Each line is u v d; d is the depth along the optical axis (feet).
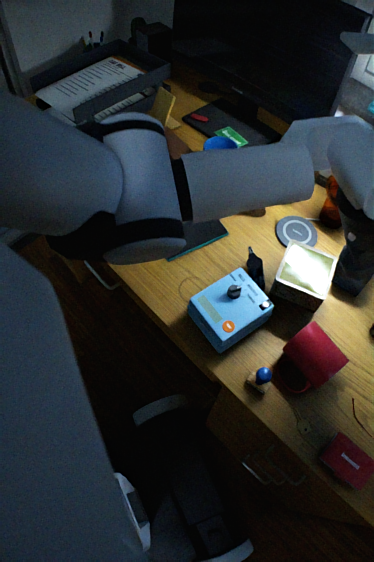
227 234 2.693
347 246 1.712
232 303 2.191
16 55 3.374
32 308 0.245
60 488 0.178
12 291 0.236
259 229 2.752
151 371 4.691
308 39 2.217
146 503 3.433
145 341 4.884
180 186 1.143
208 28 2.755
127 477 3.555
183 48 3.094
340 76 2.225
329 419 2.089
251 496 3.973
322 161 1.380
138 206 1.009
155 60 3.269
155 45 3.427
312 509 2.884
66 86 3.180
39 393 0.207
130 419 4.382
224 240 2.691
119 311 5.079
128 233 1.005
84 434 0.218
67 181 0.792
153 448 3.676
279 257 2.637
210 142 2.791
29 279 0.258
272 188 1.172
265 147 1.184
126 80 3.225
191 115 3.294
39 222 0.832
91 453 0.213
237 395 2.154
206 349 2.289
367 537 3.696
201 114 3.349
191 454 3.635
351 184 1.208
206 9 2.639
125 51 3.491
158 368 4.713
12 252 0.298
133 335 4.919
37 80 3.116
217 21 2.647
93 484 0.198
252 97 2.902
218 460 4.178
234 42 2.671
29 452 0.176
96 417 4.371
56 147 0.751
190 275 2.539
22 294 0.243
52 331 0.249
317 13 2.043
